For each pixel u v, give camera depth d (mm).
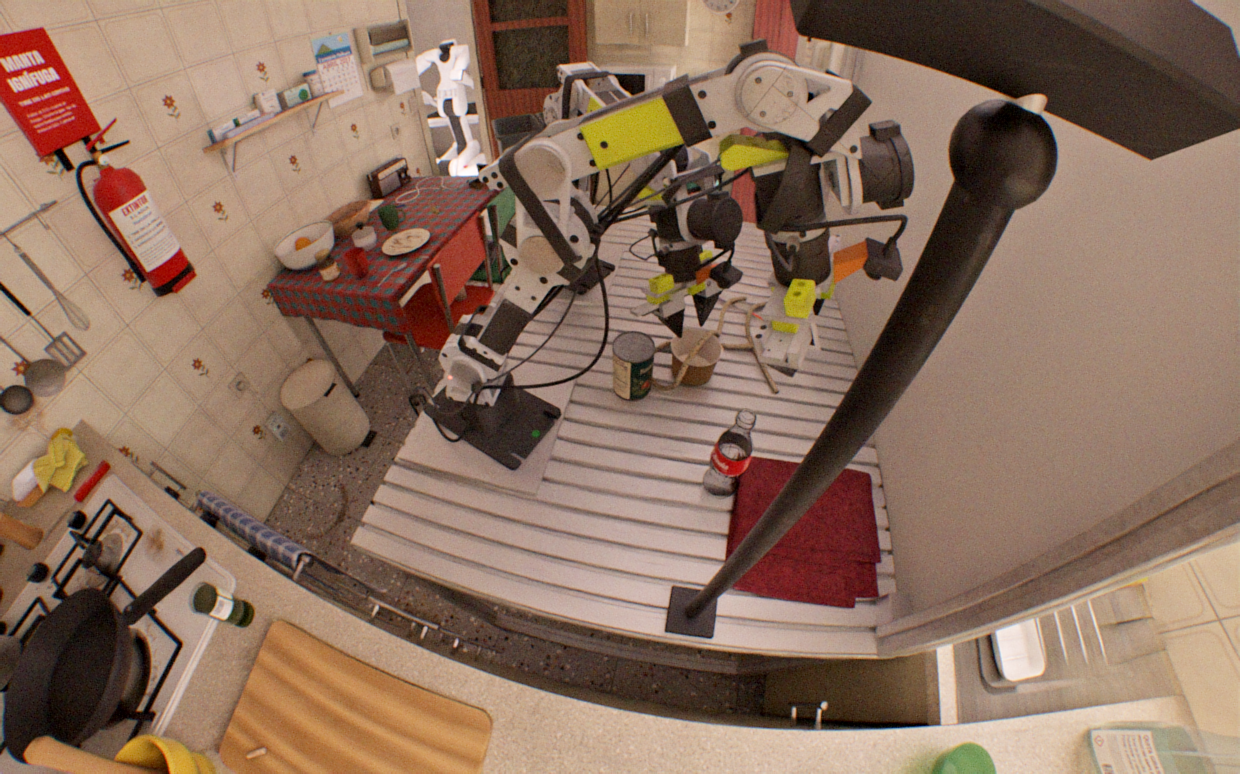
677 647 1133
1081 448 211
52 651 248
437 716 352
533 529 544
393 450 1652
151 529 465
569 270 385
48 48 366
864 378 125
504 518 552
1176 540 105
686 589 462
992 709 306
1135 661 281
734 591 477
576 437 637
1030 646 345
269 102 1036
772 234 335
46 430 539
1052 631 356
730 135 306
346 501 1470
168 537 462
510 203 1635
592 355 768
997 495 305
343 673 372
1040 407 267
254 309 1257
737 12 1949
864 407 128
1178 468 126
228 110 925
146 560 425
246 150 1052
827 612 435
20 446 474
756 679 1041
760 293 891
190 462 1019
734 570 275
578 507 555
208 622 382
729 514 554
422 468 595
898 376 113
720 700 1005
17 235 430
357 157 1620
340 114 1435
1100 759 211
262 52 959
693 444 624
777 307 353
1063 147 229
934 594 361
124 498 495
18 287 451
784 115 241
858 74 732
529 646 1138
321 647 390
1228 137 92
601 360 751
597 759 340
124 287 735
